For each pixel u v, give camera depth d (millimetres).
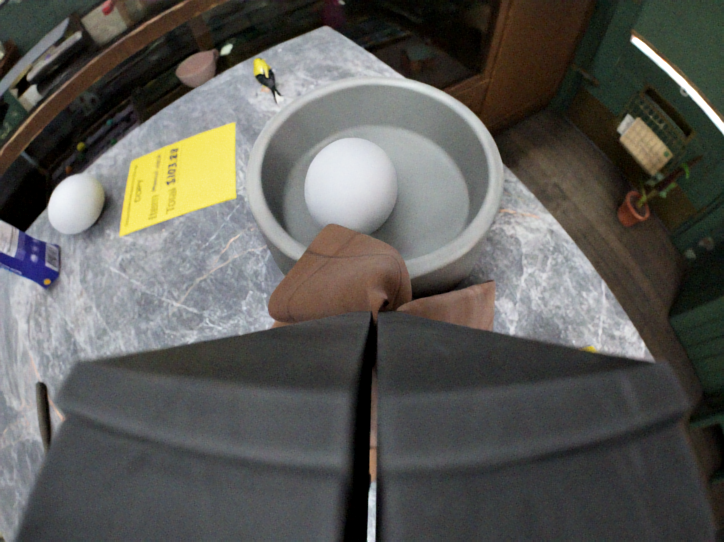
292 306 151
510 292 249
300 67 353
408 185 264
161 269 272
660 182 903
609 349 226
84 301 266
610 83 1027
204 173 304
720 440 780
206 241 278
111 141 528
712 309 760
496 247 262
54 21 947
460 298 178
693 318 873
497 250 261
